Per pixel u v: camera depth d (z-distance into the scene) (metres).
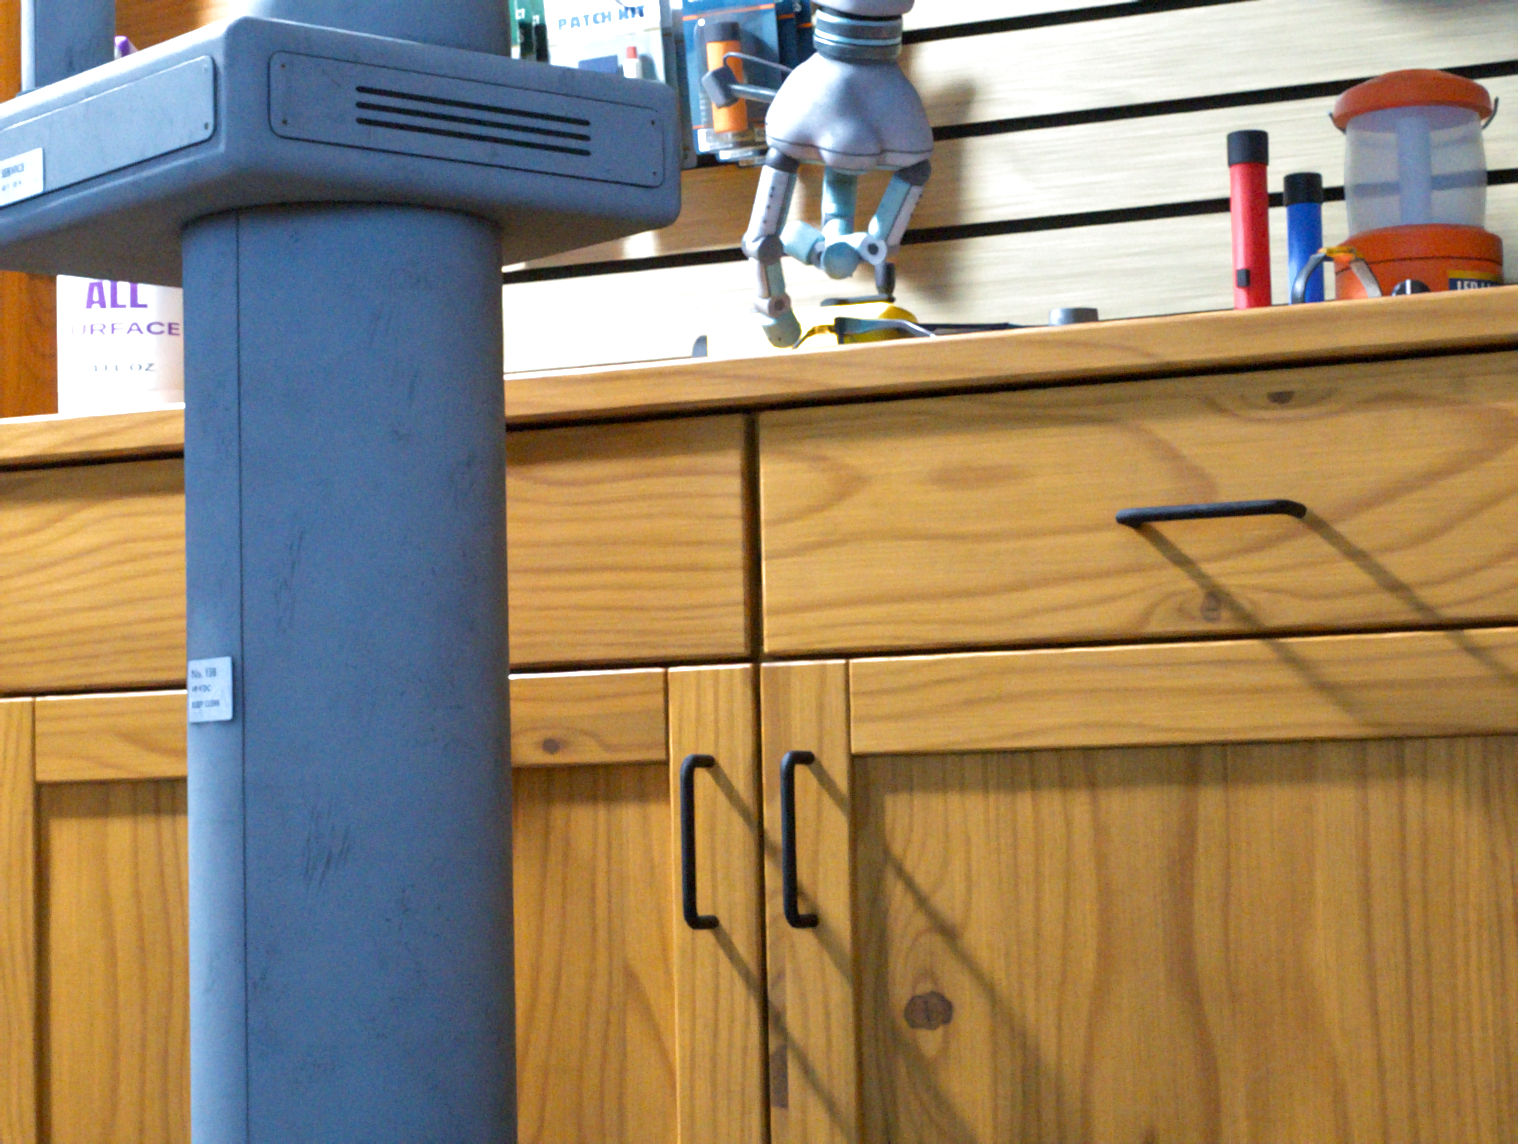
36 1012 2.323
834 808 2.086
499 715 1.775
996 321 2.522
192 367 1.771
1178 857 2.001
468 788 1.744
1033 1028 2.032
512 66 1.761
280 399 1.729
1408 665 1.944
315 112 1.677
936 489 2.070
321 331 1.728
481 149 1.741
